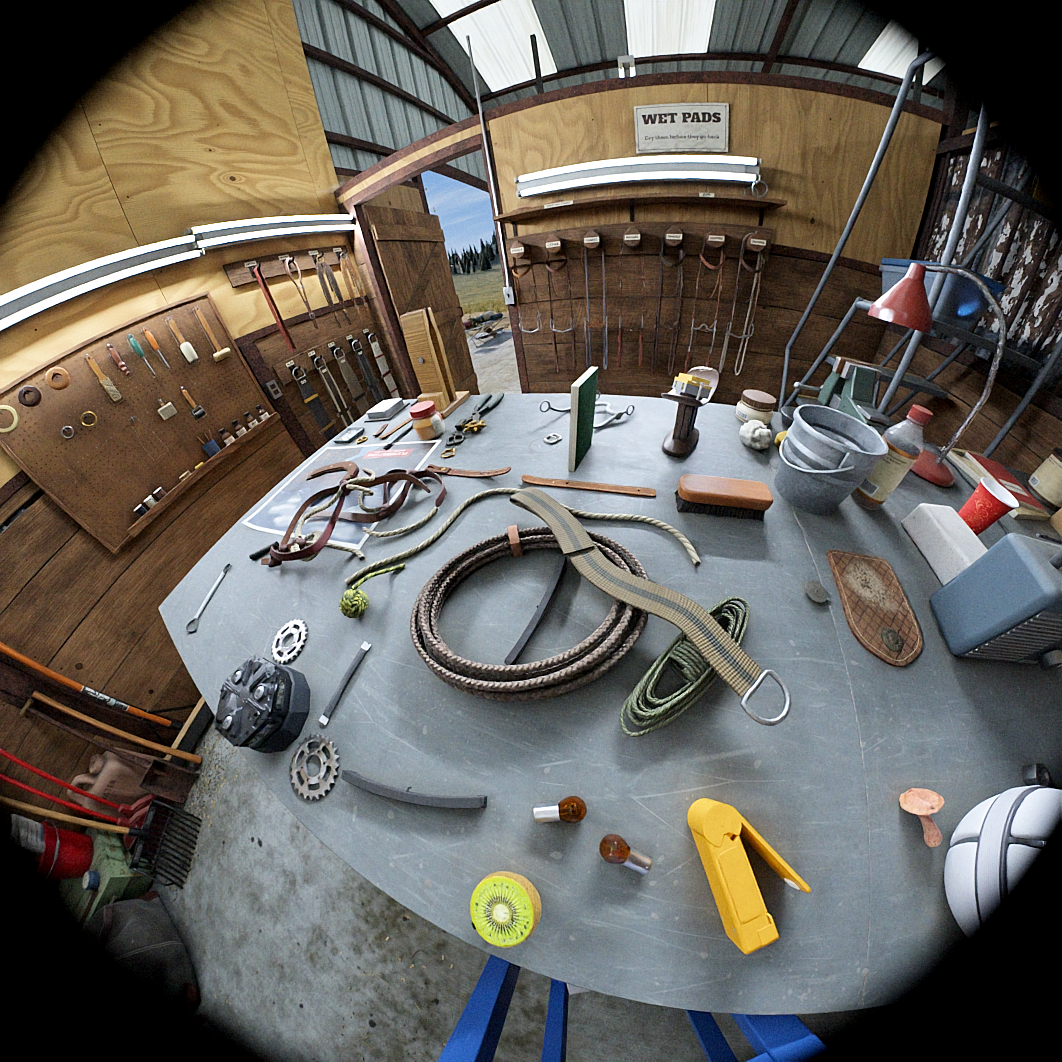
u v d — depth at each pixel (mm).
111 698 534
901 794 101
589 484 476
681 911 105
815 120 418
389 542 445
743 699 188
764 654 241
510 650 297
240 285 972
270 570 434
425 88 1369
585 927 109
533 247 1317
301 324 1396
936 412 651
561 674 239
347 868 571
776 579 298
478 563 376
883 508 331
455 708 256
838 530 325
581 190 1041
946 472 320
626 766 199
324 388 1685
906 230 520
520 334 1759
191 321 803
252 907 381
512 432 656
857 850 89
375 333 1865
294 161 889
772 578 300
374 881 136
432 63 1221
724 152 695
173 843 440
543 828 171
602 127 779
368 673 289
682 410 466
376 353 1974
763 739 185
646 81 561
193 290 769
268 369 1277
